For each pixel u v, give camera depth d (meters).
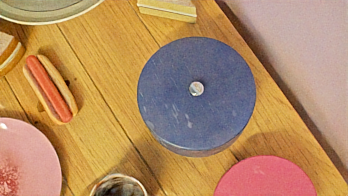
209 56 0.800
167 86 0.791
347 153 0.828
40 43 0.908
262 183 0.760
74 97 0.881
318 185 0.827
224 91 0.785
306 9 0.666
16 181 0.838
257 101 0.866
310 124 0.918
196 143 0.769
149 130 0.852
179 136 0.773
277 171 0.764
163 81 0.794
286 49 0.816
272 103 0.864
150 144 0.856
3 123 0.852
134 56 0.894
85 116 0.873
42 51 0.905
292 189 0.756
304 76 0.812
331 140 0.864
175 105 0.784
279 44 0.832
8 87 0.891
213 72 0.793
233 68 0.794
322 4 0.617
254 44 0.948
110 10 0.917
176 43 0.809
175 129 0.776
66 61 0.898
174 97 0.786
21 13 0.806
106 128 0.866
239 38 0.894
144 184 0.841
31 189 0.834
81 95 0.882
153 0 0.849
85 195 0.840
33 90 0.888
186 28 0.902
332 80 0.721
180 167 0.845
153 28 0.905
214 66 0.796
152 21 0.908
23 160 0.846
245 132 0.854
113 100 0.877
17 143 0.852
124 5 0.918
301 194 0.754
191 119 0.777
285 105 0.862
